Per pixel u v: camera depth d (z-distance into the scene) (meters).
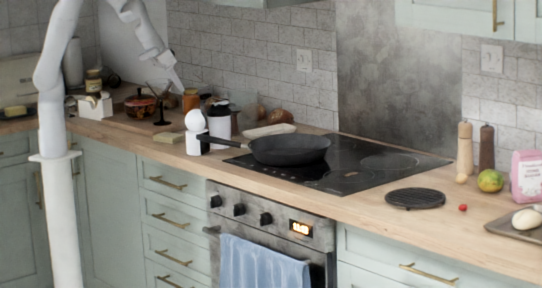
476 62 3.307
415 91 3.543
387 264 2.975
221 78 4.396
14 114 4.348
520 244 2.662
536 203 2.977
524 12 2.725
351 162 3.461
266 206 3.287
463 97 3.380
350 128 3.835
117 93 4.744
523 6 2.724
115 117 4.172
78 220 4.417
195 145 3.627
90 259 4.403
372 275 3.025
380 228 2.900
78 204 4.391
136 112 4.062
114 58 5.066
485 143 3.196
